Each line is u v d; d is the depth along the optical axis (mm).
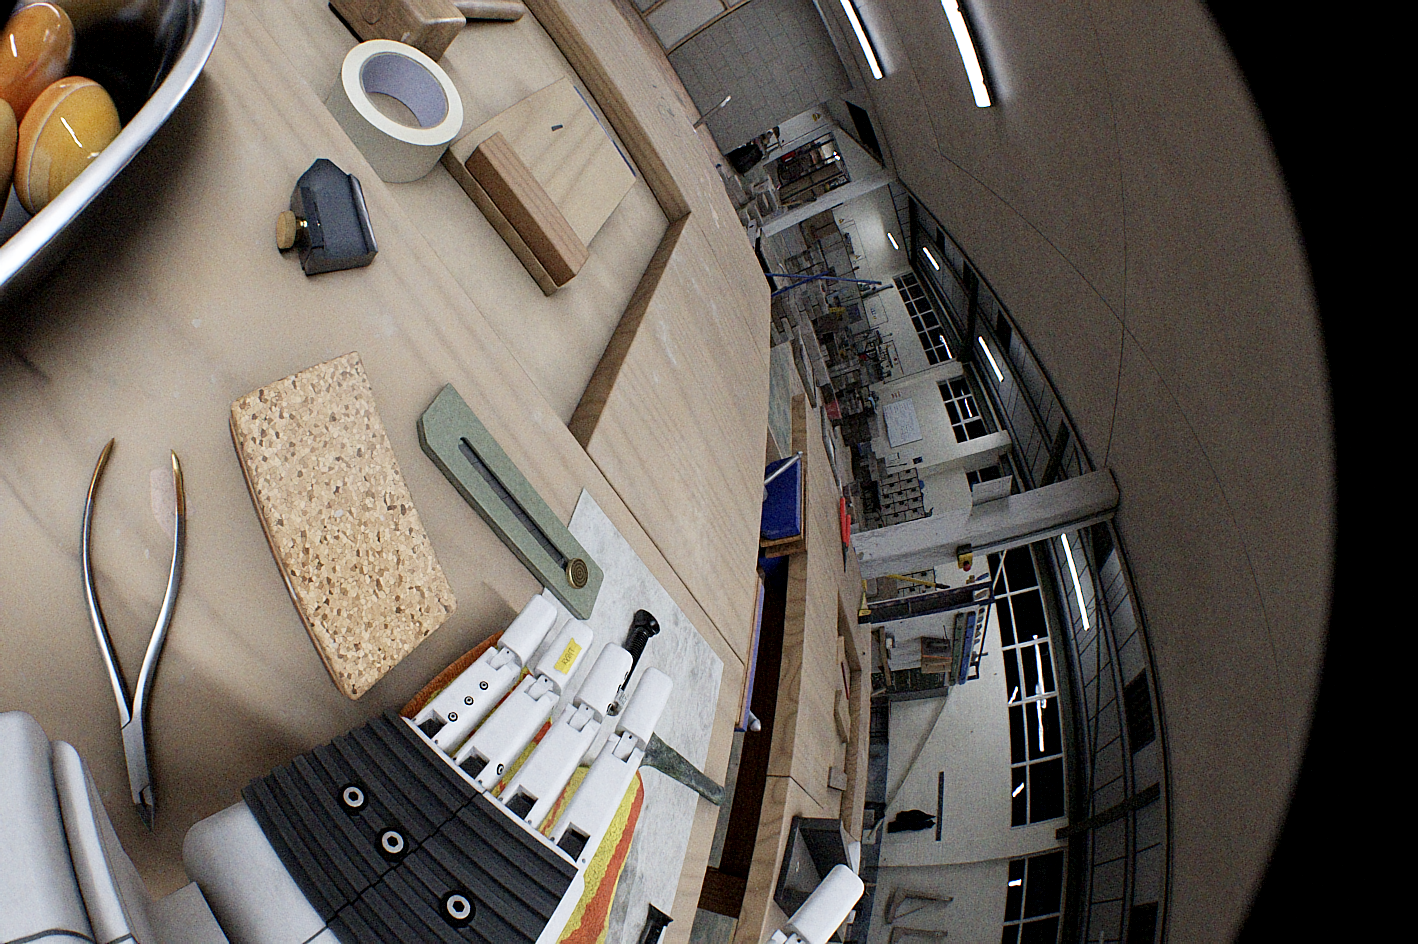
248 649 121
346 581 138
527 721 142
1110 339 772
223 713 106
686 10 3606
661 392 407
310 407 135
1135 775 1960
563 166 367
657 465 378
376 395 186
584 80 498
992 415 8798
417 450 201
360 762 90
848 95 4525
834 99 5971
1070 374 1214
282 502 122
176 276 102
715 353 545
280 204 145
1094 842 2422
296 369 153
